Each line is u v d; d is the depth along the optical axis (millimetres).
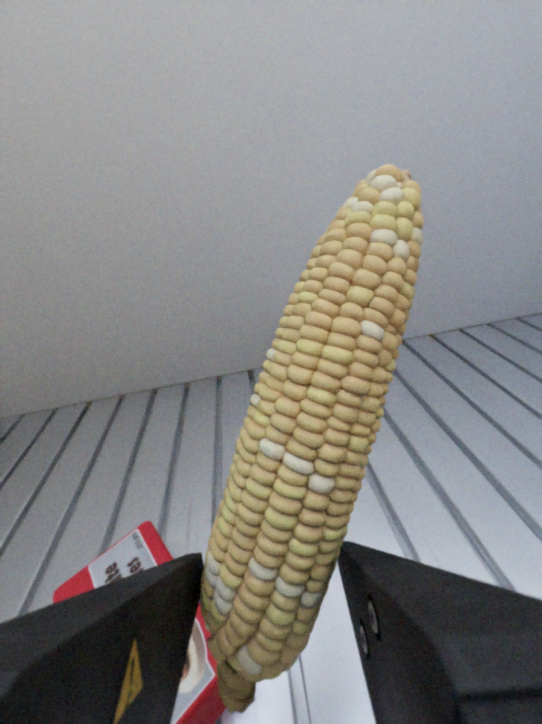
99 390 506
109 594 71
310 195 405
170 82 329
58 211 373
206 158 368
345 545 109
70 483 368
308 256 445
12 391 484
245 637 91
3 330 434
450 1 329
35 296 418
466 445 338
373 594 67
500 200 445
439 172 414
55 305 428
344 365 89
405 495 298
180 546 286
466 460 322
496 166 421
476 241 472
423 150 398
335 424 88
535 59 366
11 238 380
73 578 228
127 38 307
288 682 200
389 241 90
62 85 318
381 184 95
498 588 54
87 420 470
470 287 511
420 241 97
